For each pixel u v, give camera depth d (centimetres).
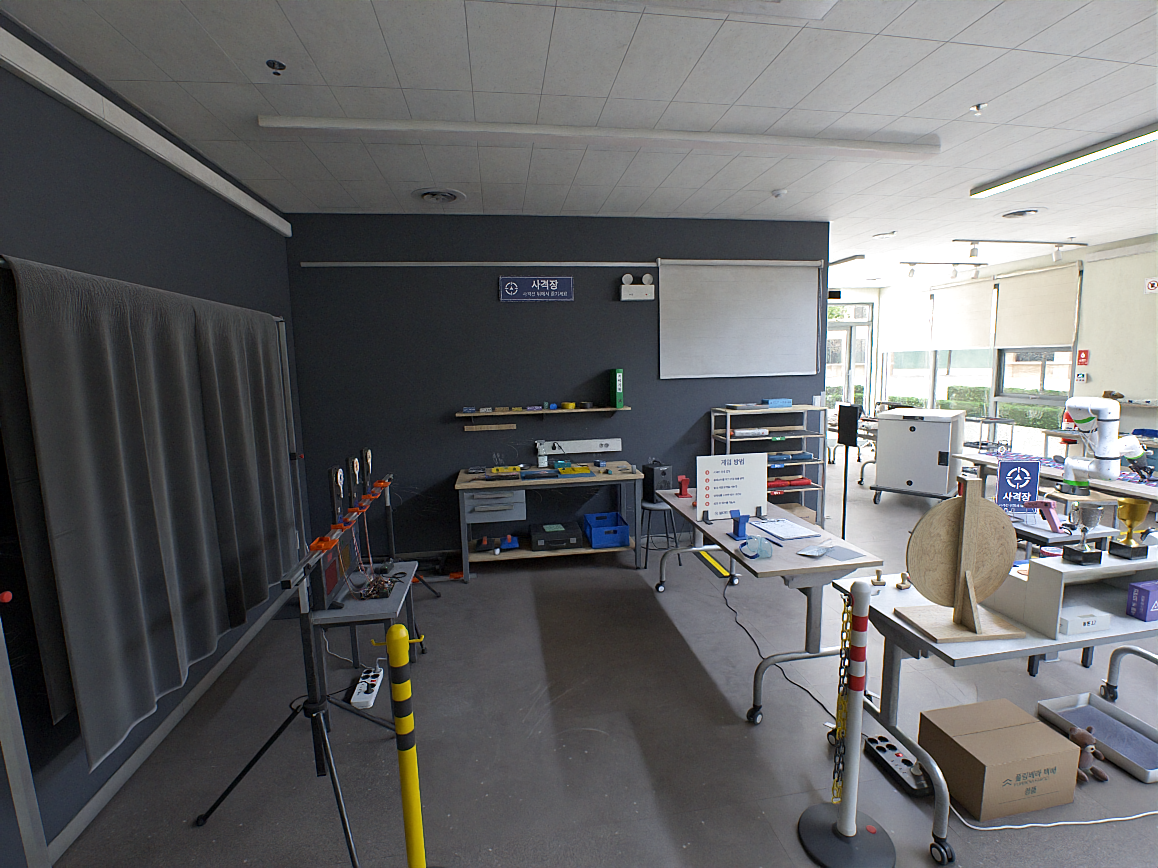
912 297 848.4
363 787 203.8
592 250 437.3
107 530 175.4
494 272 427.4
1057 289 621.9
